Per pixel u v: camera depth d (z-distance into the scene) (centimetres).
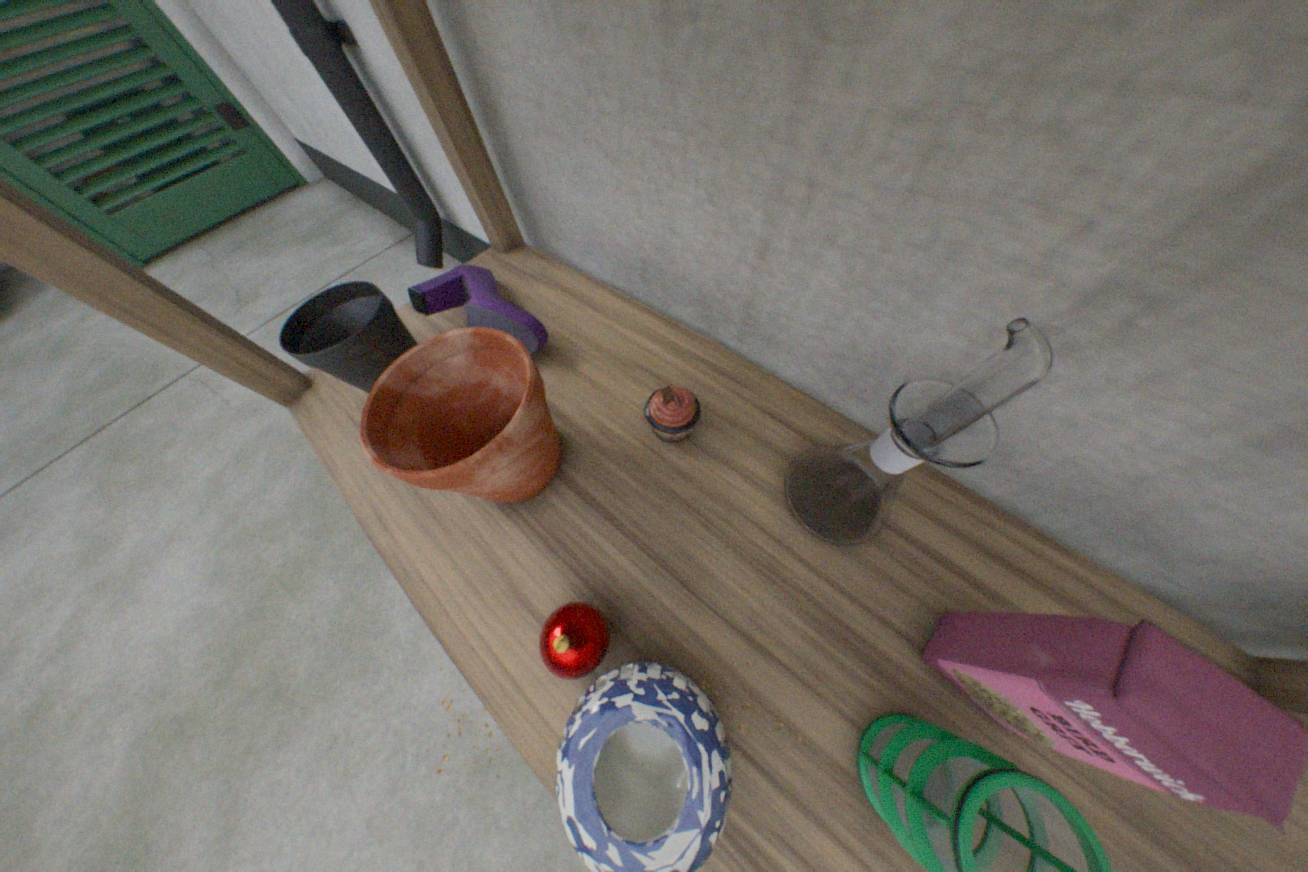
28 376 93.5
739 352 47.9
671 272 45.0
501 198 52.3
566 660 23.6
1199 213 15.0
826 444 36.9
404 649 52.4
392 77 53.2
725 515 33.9
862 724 25.1
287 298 101.2
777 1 19.6
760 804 23.3
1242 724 12.9
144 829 42.1
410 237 112.7
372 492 37.4
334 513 64.5
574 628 24.6
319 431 42.1
